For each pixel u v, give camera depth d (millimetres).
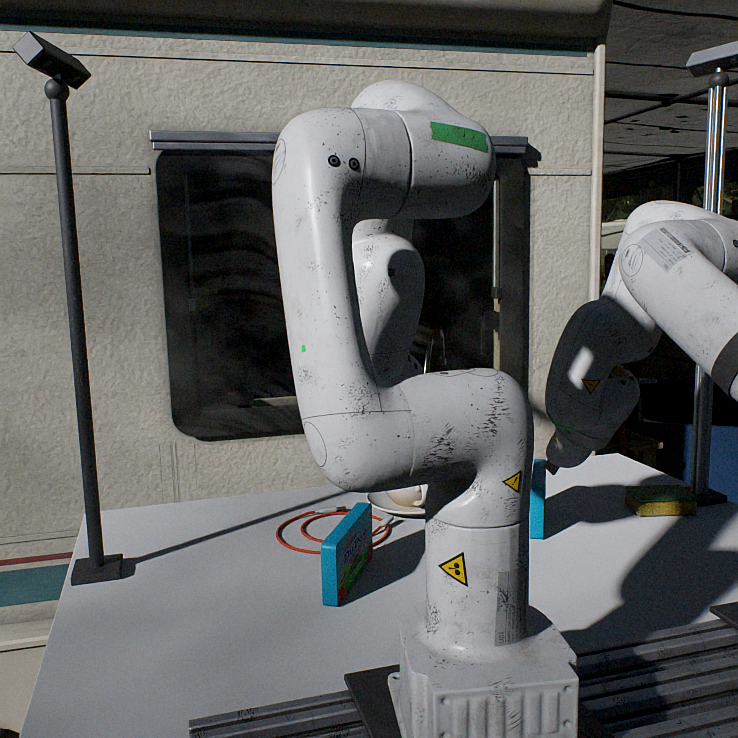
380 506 1143
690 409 2660
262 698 673
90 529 930
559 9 1426
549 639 555
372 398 472
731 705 640
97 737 624
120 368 1373
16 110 1268
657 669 688
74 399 1360
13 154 1277
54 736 627
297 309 488
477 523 520
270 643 768
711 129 1084
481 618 530
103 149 1311
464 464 507
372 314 650
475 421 501
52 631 803
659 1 2009
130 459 1401
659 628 779
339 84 1397
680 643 693
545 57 1490
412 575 921
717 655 706
